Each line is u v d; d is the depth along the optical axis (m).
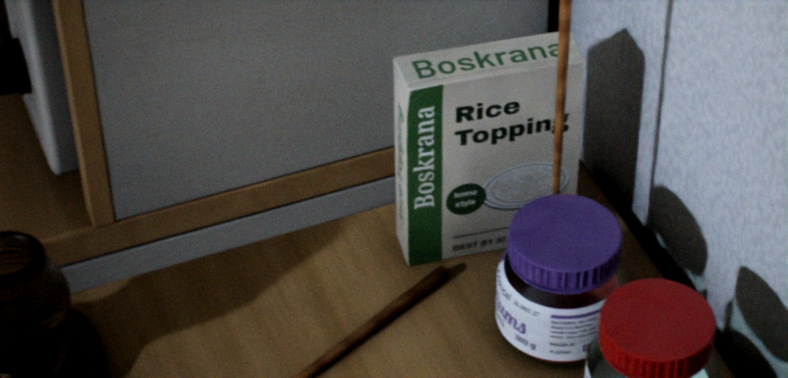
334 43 1.107
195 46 1.063
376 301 1.075
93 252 1.125
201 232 1.153
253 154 1.132
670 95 1.059
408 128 1.030
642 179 1.127
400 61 1.029
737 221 1.020
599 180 1.192
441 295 1.081
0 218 1.117
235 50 1.078
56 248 1.110
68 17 1.013
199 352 1.040
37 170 1.151
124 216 1.118
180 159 1.110
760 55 0.946
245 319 1.061
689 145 1.052
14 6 1.076
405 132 1.033
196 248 1.159
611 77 1.132
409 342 1.052
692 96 1.032
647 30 1.066
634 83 1.102
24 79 1.096
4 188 1.137
